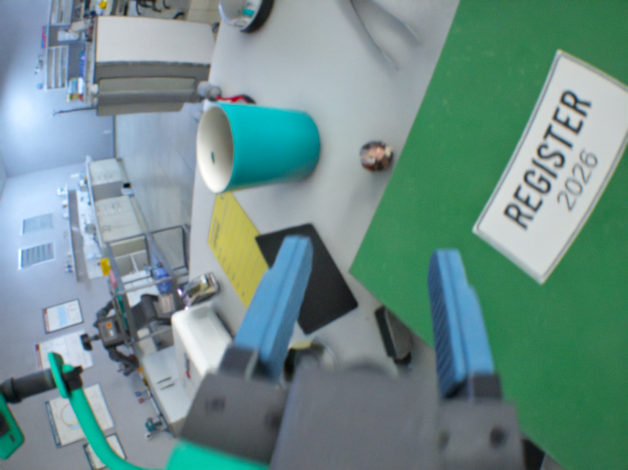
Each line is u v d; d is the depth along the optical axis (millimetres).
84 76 4442
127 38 1227
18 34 3080
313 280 270
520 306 137
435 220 168
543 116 109
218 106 217
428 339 186
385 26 191
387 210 192
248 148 216
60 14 3503
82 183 4910
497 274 145
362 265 217
